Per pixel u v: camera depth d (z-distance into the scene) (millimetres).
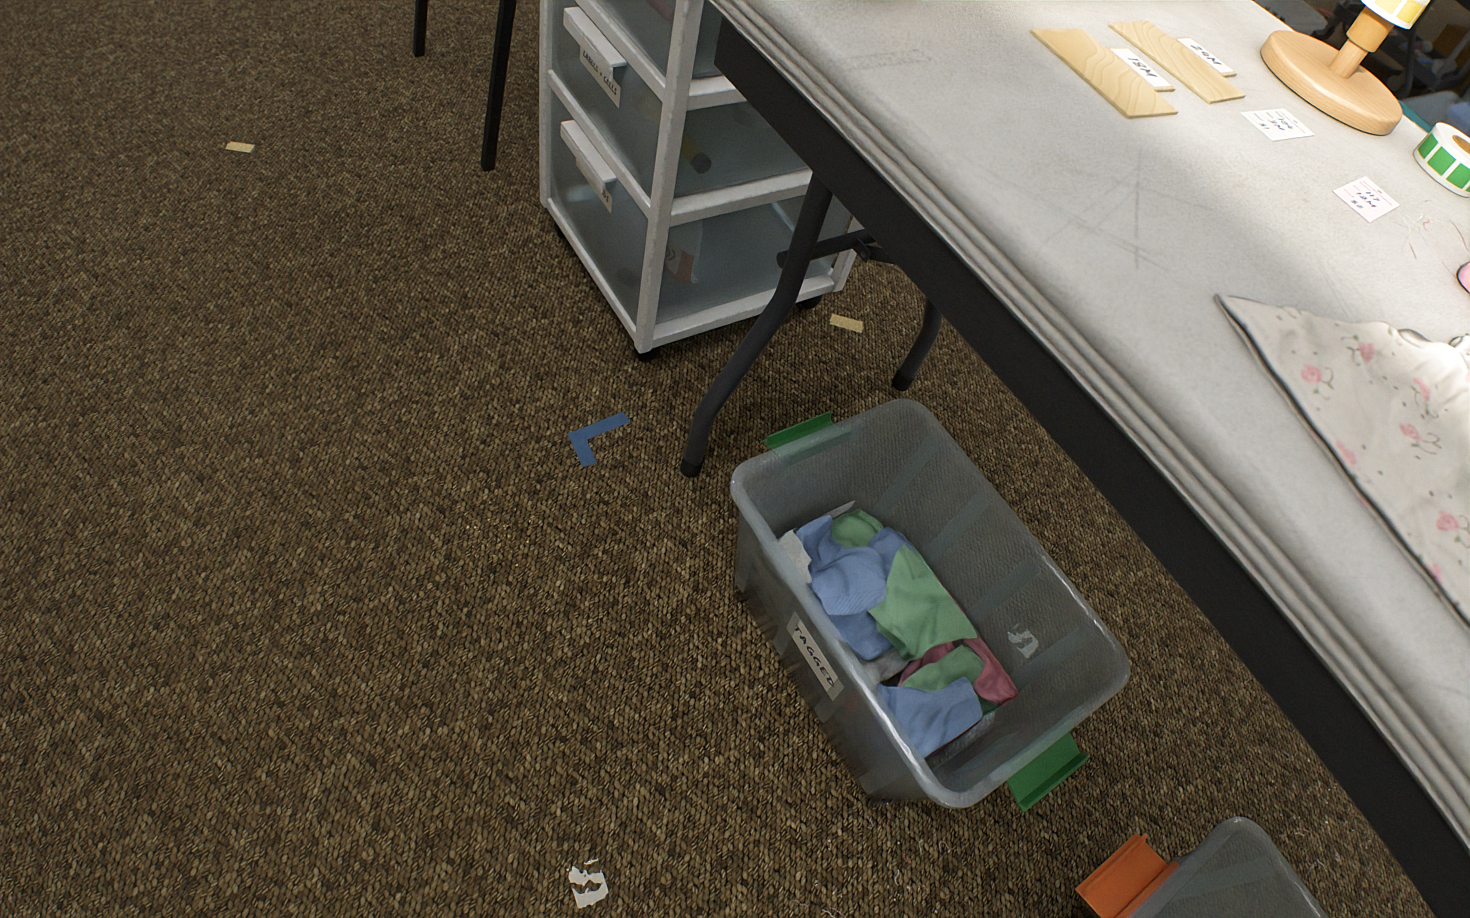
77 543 912
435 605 974
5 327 1058
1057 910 907
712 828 891
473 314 1252
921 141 446
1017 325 487
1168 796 1018
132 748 800
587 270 1358
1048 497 1275
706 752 939
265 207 1296
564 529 1070
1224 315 407
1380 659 313
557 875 830
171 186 1283
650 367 1263
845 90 480
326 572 967
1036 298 413
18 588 862
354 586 965
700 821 893
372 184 1377
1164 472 382
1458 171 582
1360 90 628
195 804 786
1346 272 467
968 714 925
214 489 996
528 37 1748
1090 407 461
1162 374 370
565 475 1118
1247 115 568
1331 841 1019
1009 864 930
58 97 1361
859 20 514
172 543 942
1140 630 1163
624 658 985
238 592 928
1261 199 494
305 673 893
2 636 826
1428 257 511
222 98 1439
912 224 534
